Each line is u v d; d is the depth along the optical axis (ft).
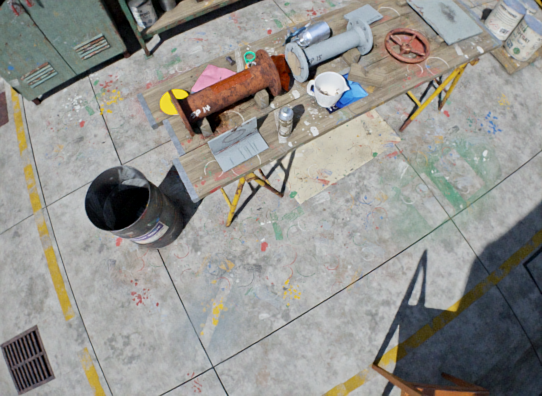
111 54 7.672
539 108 7.570
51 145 7.290
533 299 5.922
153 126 4.564
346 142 7.190
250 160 4.312
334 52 4.465
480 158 7.042
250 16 8.614
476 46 5.054
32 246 6.430
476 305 5.933
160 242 5.980
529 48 7.086
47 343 5.742
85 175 6.993
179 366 5.646
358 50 4.840
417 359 5.629
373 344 5.747
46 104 7.730
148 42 8.361
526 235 6.399
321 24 4.727
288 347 5.756
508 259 6.226
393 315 5.919
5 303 5.992
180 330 5.869
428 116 7.432
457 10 5.153
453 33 4.935
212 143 4.042
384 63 4.879
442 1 5.228
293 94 4.676
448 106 7.538
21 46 5.981
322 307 5.993
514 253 6.266
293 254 6.343
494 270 6.162
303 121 4.513
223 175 4.240
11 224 6.605
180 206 6.714
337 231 6.494
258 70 4.112
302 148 7.152
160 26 7.608
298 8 8.727
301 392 5.482
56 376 5.525
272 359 5.687
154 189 5.086
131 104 7.640
